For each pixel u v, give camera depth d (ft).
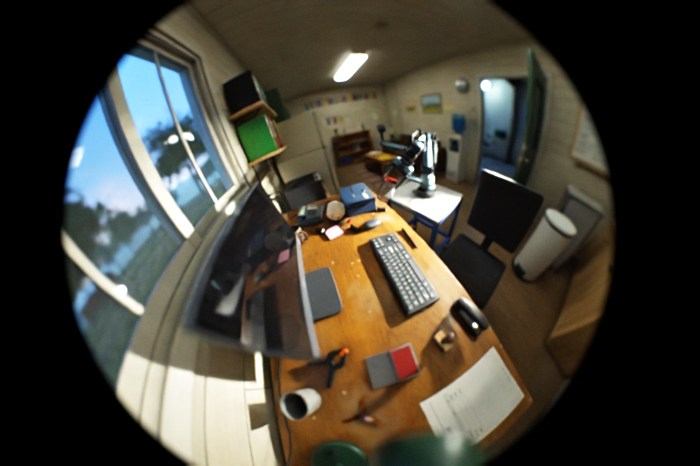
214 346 0.721
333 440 0.408
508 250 1.725
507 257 2.981
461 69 3.032
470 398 0.382
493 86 4.928
